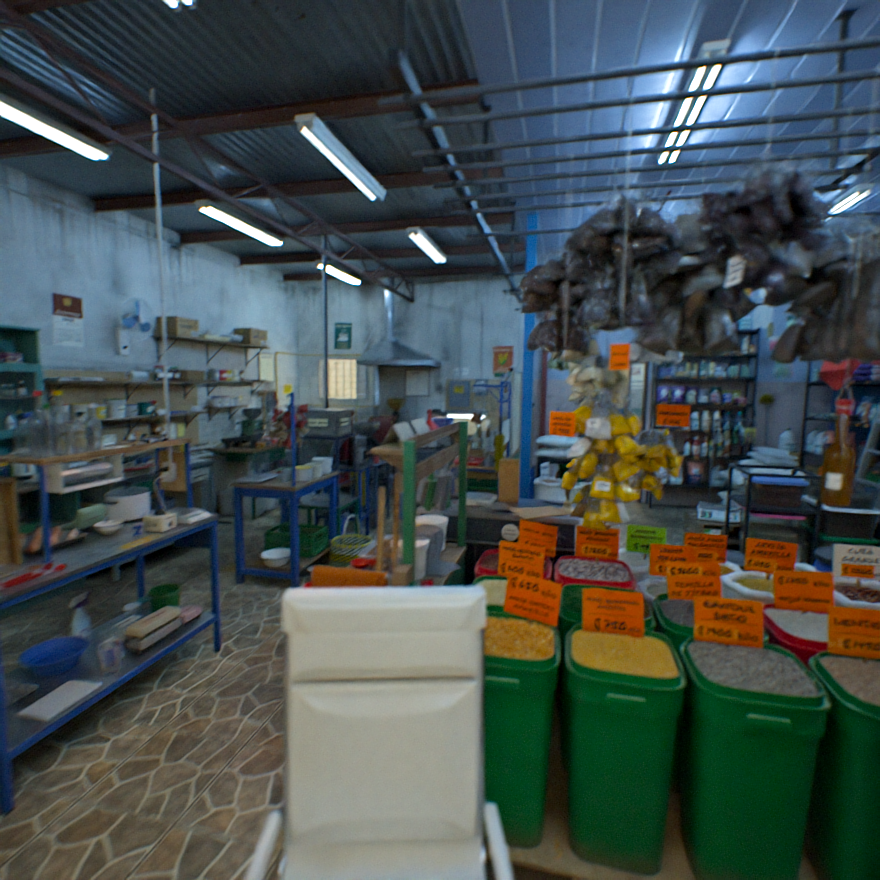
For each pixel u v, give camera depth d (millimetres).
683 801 1738
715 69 2539
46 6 2122
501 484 3154
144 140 3298
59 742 2377
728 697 1485
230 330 6700
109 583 4238
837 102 2287
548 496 4872
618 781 1607
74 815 1980
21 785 2123
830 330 1634
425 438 2090
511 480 3139
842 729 1482
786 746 1474
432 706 1287
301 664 1266
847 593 2277
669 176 4013
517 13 2270
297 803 1271
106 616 3647
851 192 4215
